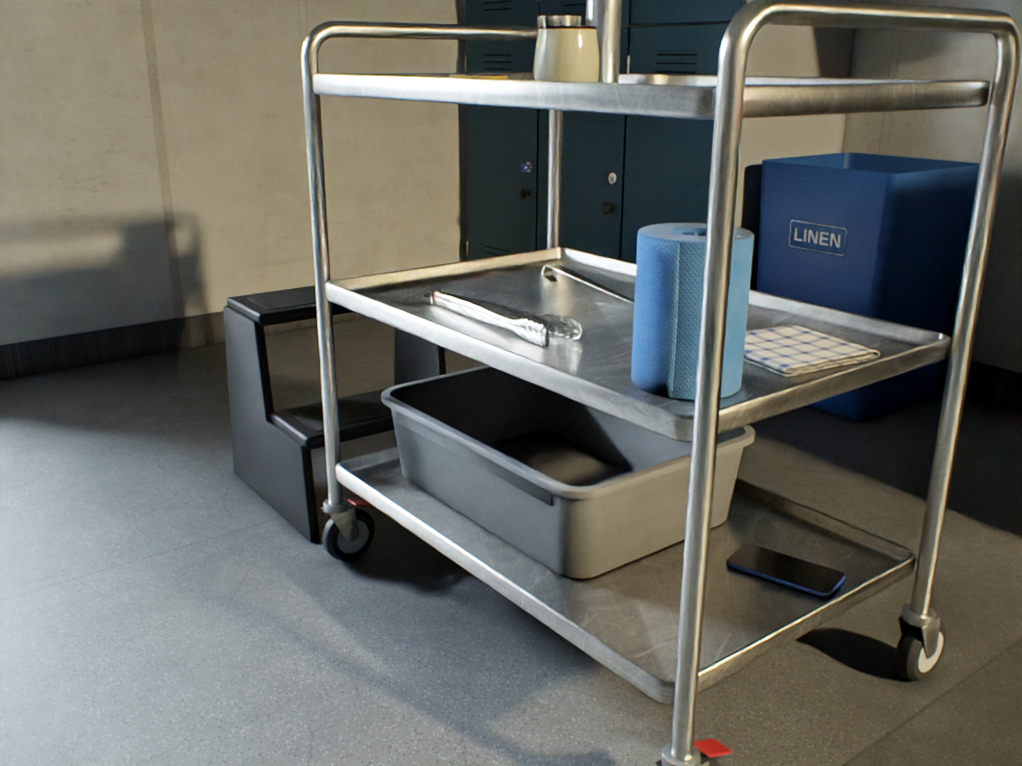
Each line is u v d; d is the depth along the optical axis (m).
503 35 1.658
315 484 2.064
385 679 1.417
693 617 1.021
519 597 1.276
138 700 1.368
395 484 1.636
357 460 1.687
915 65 2.564
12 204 2.626
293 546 1.802
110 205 2.782
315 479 2.089
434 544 1.431
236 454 2.080
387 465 1.712
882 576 1.312
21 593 1.639
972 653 1.485
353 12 3.084
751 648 1.153
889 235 2.260
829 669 1.445
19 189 2.627
